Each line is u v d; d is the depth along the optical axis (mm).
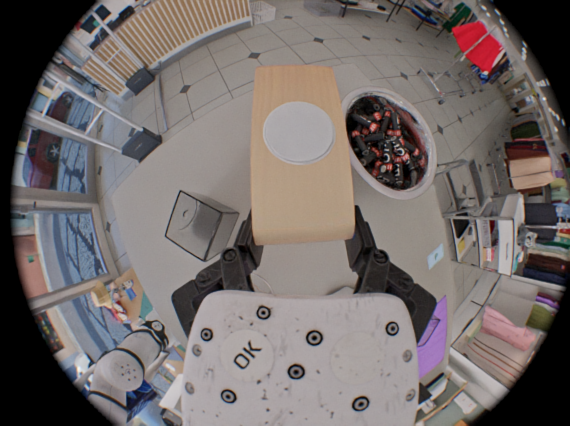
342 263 273
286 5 1227
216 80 1128
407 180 241
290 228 95
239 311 54
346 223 97
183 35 836
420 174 227
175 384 629
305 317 52
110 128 1036
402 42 1302
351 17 1272
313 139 96
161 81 1091
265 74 98
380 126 239
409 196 205
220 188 266
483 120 1368
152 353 215
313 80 99
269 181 95
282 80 98
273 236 95
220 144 269
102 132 1022
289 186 96
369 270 74
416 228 283
